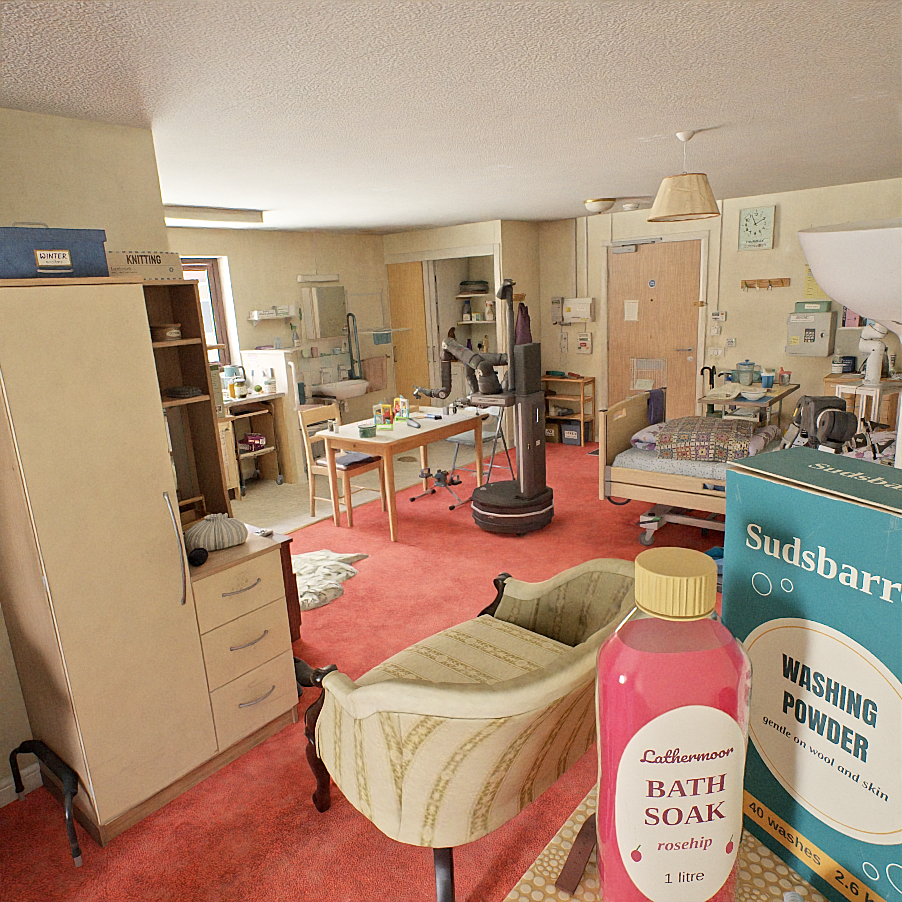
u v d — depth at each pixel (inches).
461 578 159.49
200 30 64.37
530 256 280.25
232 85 81.26
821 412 94.82
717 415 244.41
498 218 256.43
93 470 78.62
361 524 200.86
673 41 74.59
